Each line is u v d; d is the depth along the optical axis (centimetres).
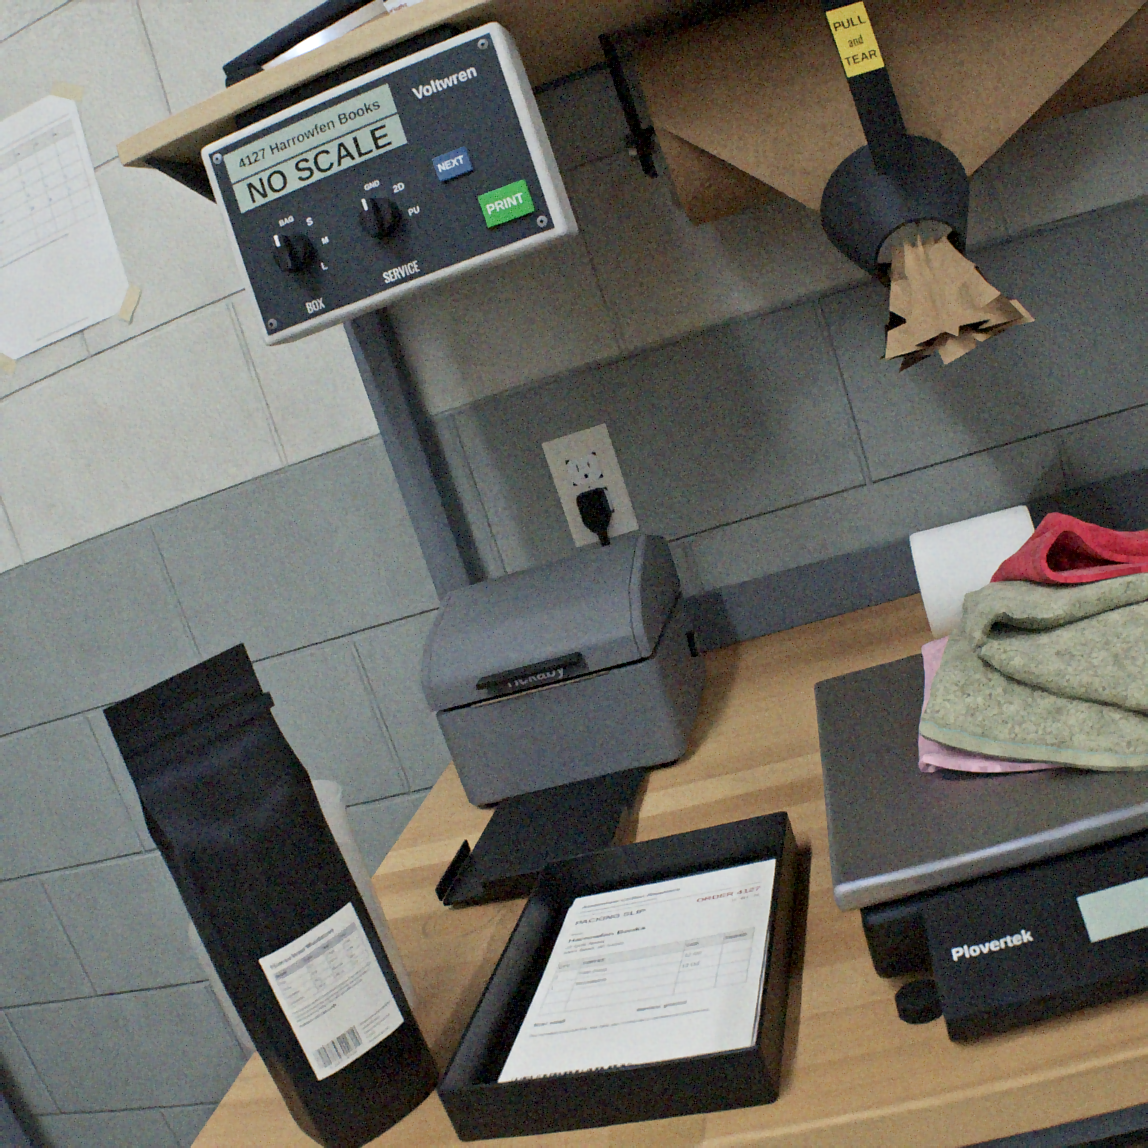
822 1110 50.6
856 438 119.1
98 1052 159.3
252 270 84.6
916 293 80.2
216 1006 152.3
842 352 117.1
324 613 134.0
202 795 55.8
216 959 57.4
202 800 55.6
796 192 90.4
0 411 134.7
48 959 156.1
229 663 58.5
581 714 96.4
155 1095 159.5
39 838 150.4
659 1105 53.5
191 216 124.5
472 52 78.0
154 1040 156.3
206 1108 158.2
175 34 119.4
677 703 98.2
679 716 97.6
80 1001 157.1
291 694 137.4
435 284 84.2
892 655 104.8
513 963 68.8
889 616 115.6
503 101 78.6
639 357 120.7
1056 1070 47.5
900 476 119.3
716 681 114.3
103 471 134.3
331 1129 57.8
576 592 99.3
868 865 57.6
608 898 76.4
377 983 59.8
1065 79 84.1
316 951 57.2
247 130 82.1
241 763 57.8
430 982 74.4
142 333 129.0
